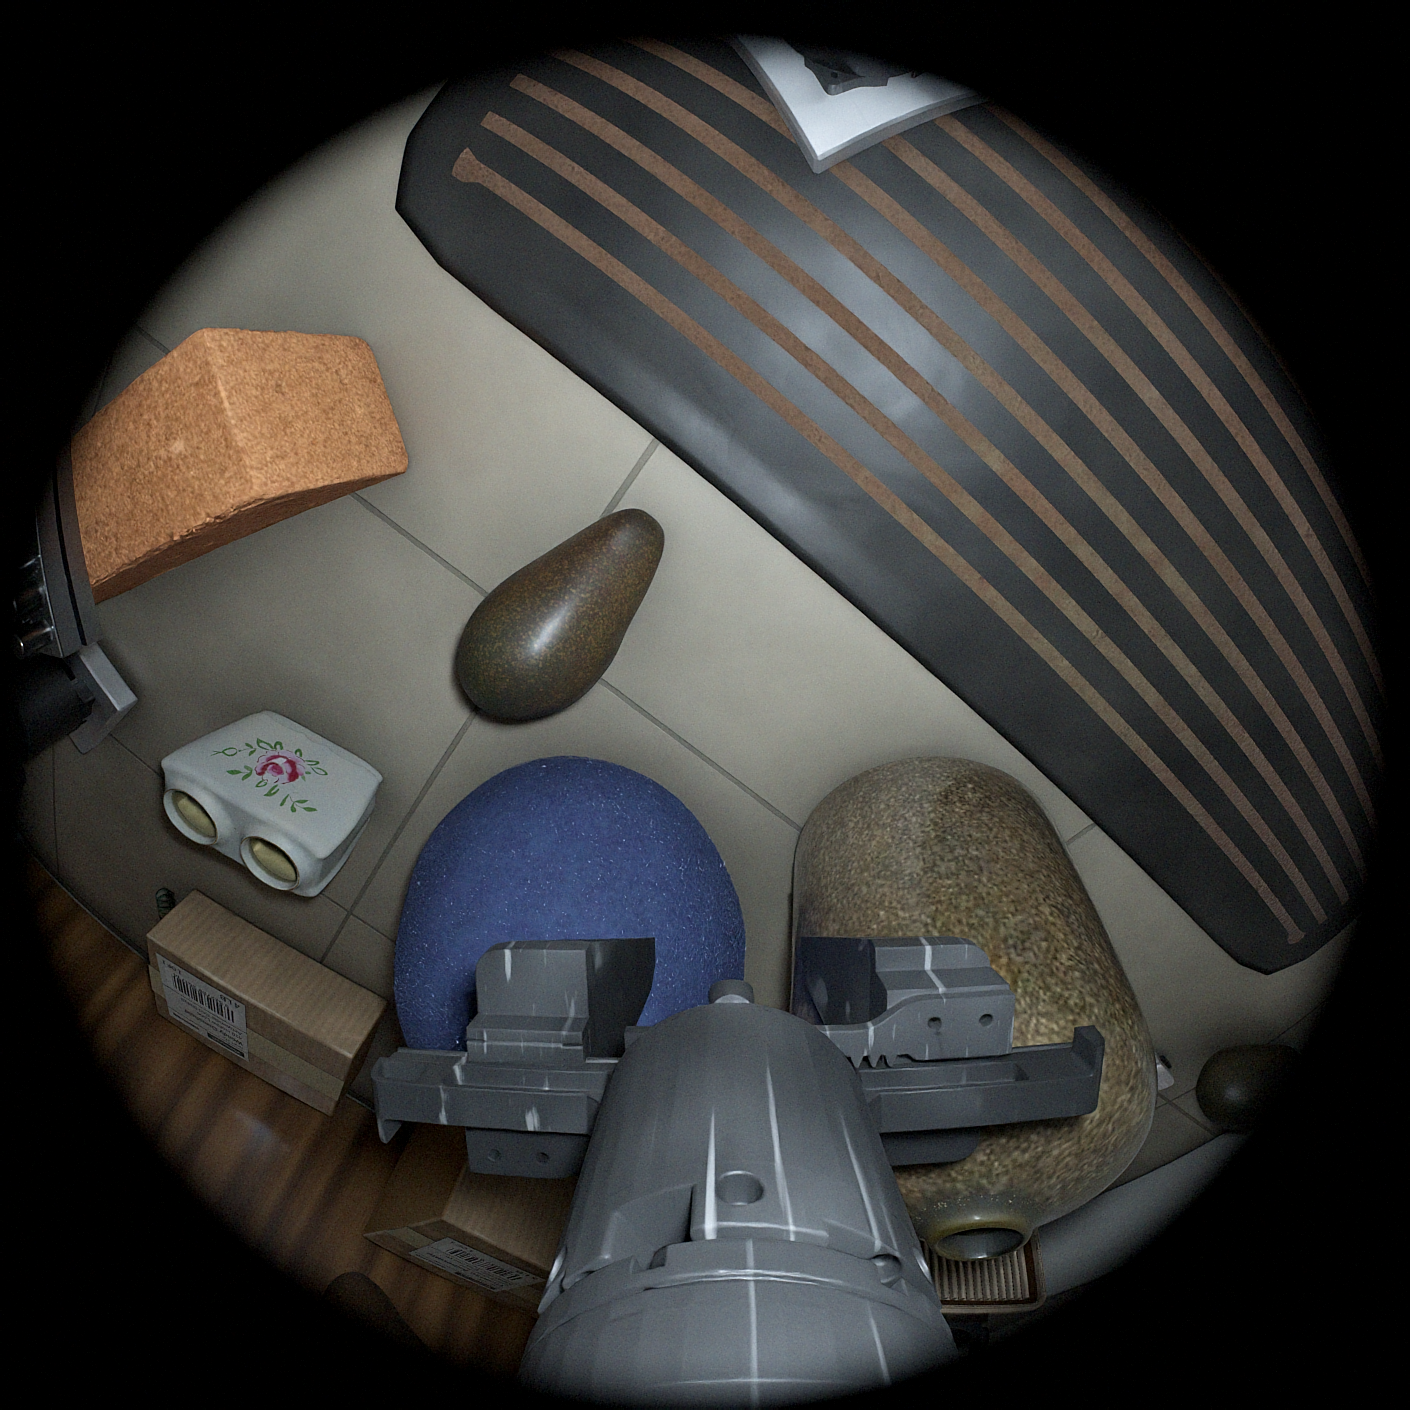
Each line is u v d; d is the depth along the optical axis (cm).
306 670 34.8
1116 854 32.3
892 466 24.8
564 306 23.8
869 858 25.5
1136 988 36.9
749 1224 6.5
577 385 25.4
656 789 32.9
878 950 14.4
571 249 22.6
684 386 24.7
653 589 29.3
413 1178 47.6
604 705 32.8
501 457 27.4
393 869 41.7
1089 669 27.4
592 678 26.7
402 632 32.5
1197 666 26.5
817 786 33.2
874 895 23.6
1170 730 28.1
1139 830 31.1
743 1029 11.1
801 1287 5.6
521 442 26.9
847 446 24.7
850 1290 5.7
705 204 21.2
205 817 34.2
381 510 29.4
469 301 24.3
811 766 32.6
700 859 31.7
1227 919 33.0
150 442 19.0
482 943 24.5
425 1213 41.2
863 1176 7.9
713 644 30.2
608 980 16.5
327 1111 51.2
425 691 34.1
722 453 25.7
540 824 27.5
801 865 30.7
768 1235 6.4
